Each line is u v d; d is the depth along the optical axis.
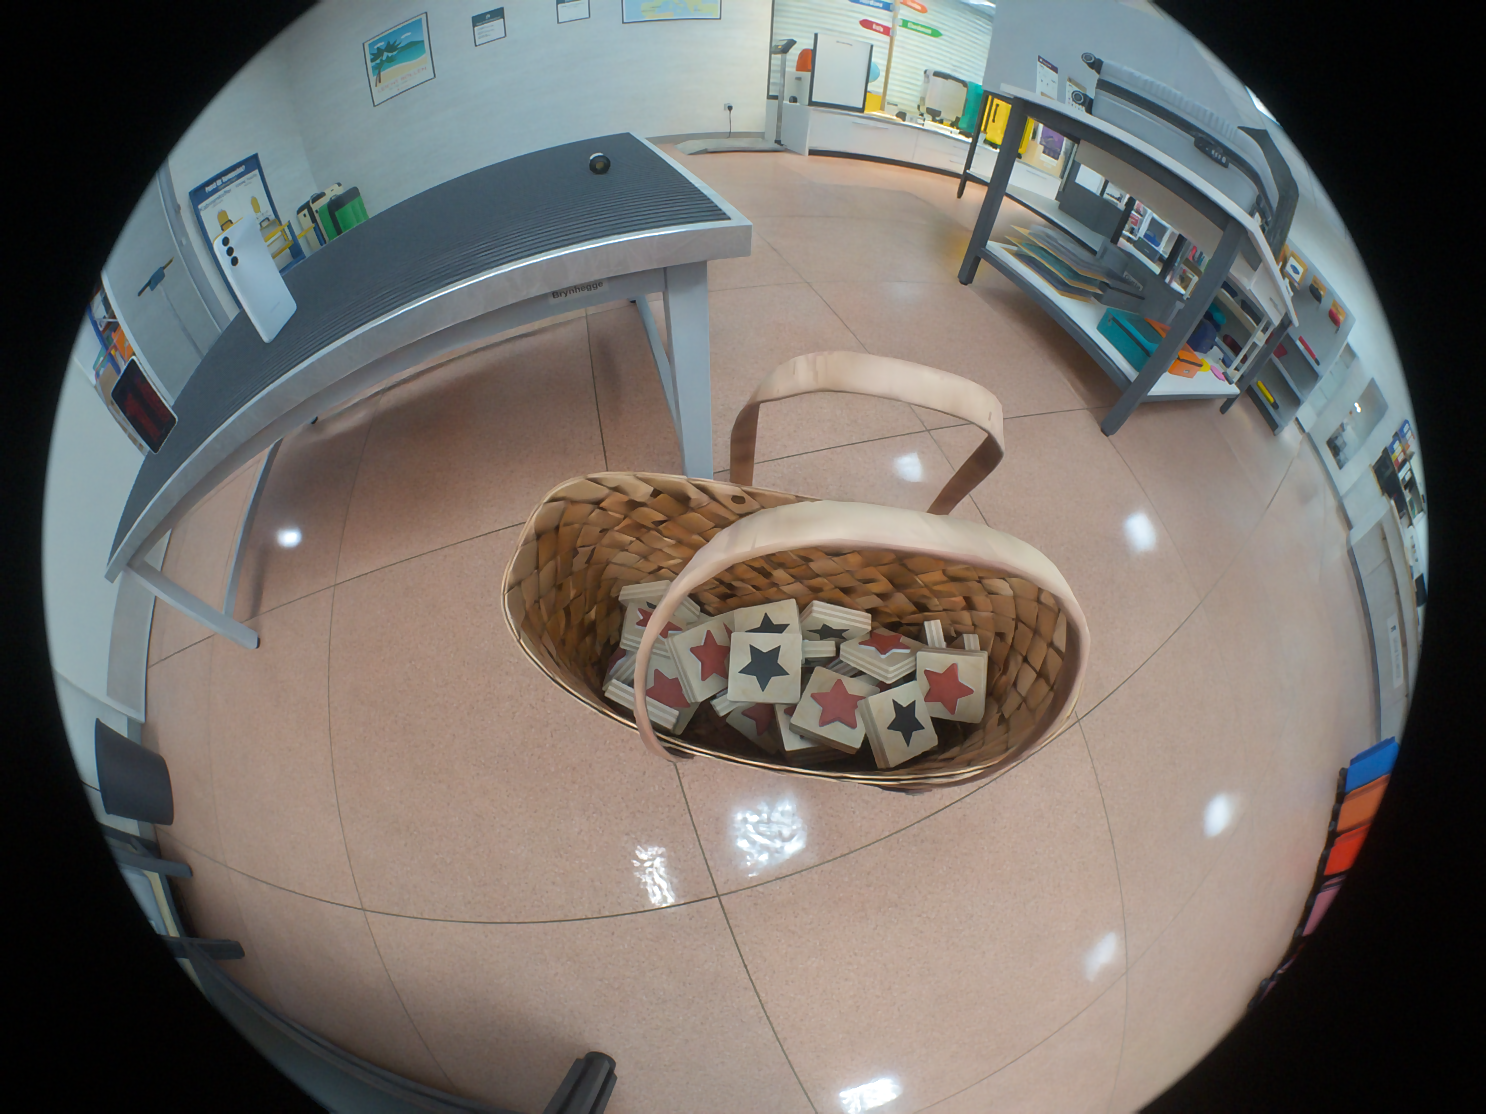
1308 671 0.448
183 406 0.230
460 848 0.411
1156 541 0.669
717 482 0.315
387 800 0.425
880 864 0.430
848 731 0.365
